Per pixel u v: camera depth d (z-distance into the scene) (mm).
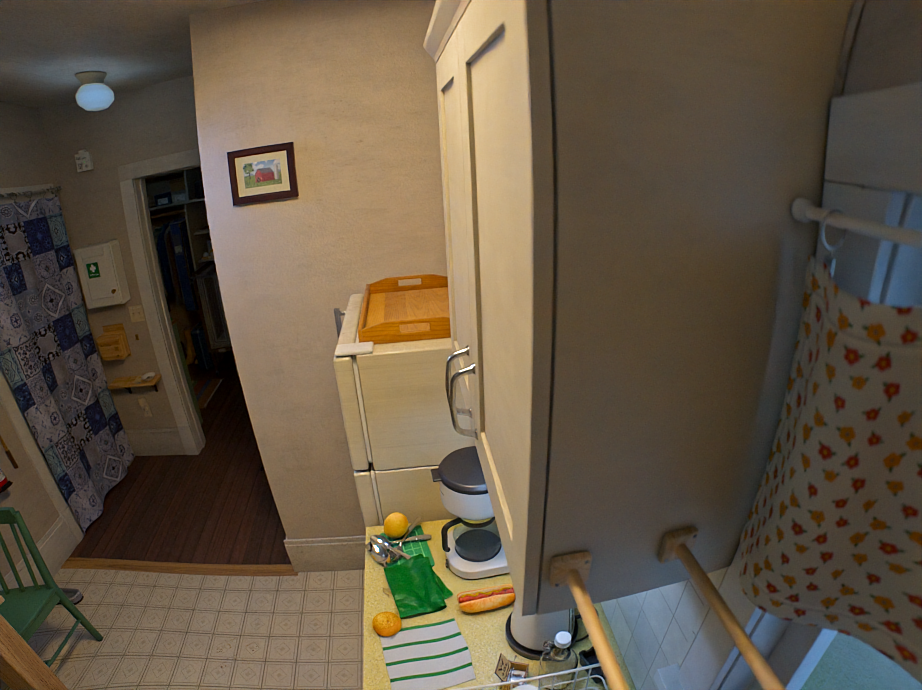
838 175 359
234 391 4324
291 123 1598
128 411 3213
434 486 1496
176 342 3470
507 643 1073
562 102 339
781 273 416
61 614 1956
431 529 1472
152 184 4435
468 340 881
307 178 1684
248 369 1938
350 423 1376
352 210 1750
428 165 1720
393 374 1333
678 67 334
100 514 2619
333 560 2371
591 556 513
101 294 2743
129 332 2989
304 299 1857
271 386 1979
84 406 2687
